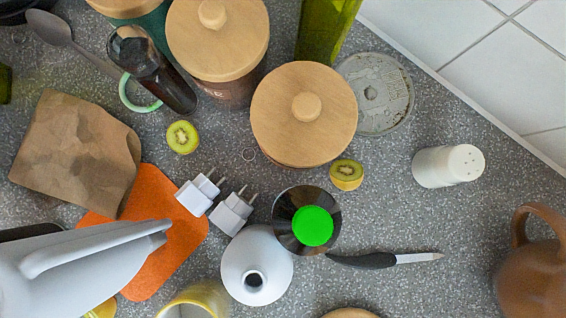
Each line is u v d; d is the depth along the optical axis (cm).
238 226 38.6
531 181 42.4
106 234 24.1
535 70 32.4
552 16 27.0
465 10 32.0
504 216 42.1
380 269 41.6
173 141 39.7
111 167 42.3
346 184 38.7
